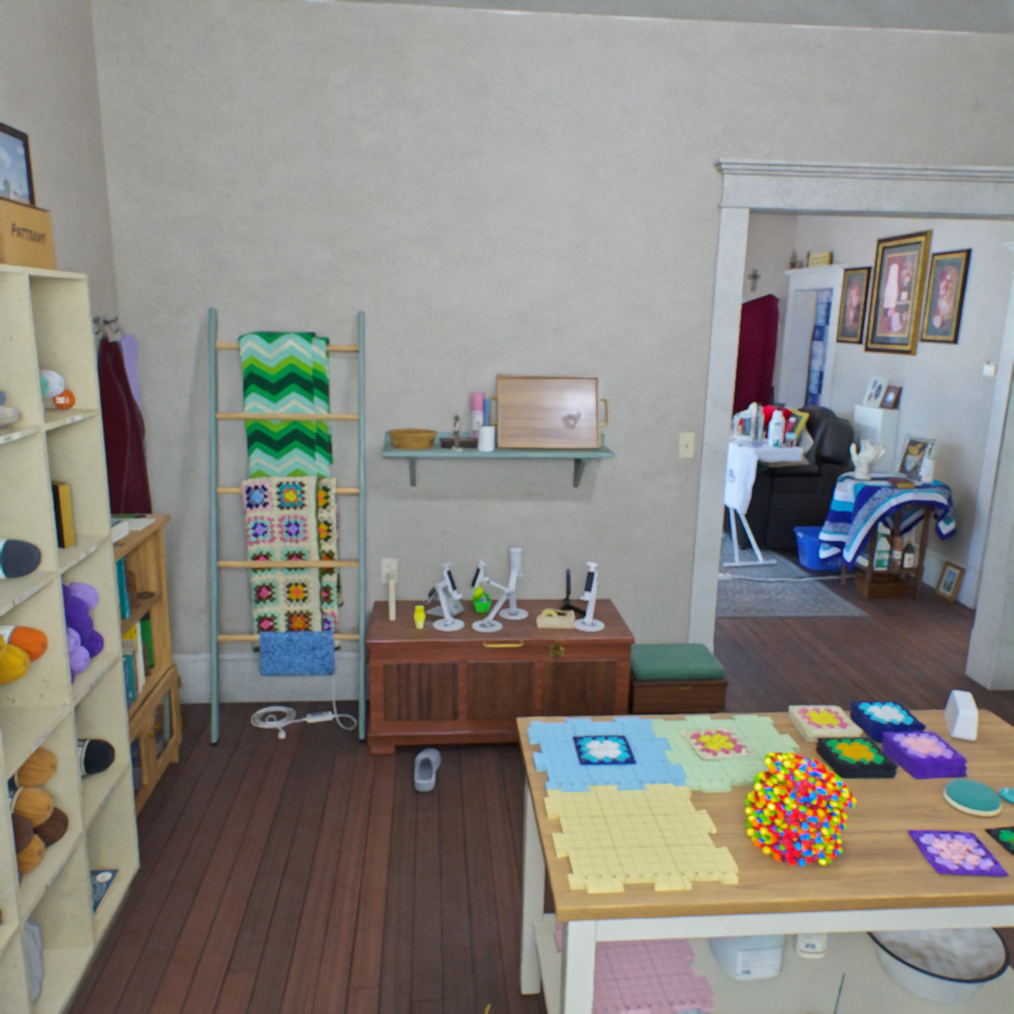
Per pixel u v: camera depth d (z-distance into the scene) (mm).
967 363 5417
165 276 3413
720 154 3487
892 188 3556
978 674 4226
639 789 1790
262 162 3347
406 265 3482
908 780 1871
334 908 2533
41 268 2059
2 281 1845
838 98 3476
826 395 7278
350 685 3866
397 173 3398
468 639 3316
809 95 3464
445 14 3281
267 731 3583
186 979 2259
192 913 2502
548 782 1809
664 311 3615
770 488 6361
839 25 3395
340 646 3839
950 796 1777
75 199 3023
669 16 3322
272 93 3293
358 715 3740
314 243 3432
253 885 2629
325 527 3490
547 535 3801
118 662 2412
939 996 1942
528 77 3358
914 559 5962
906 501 5131
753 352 8145
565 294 3563
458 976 2285
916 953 2104
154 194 3341
